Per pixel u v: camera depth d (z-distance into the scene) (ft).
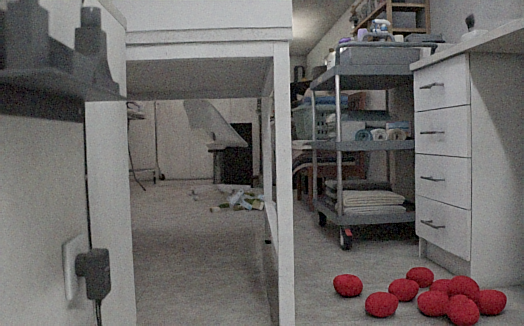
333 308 5.032
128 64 5.101
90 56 2.220
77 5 2.543
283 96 4.133
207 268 6.771
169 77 6.292
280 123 4.142
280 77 4.124
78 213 2.520
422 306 4.642
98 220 2.897
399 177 9.821
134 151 22.238
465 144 5.397
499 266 5.452
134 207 13.268
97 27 2.235
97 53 2.230
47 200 2.090
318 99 12.356
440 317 4.626
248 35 4.064
